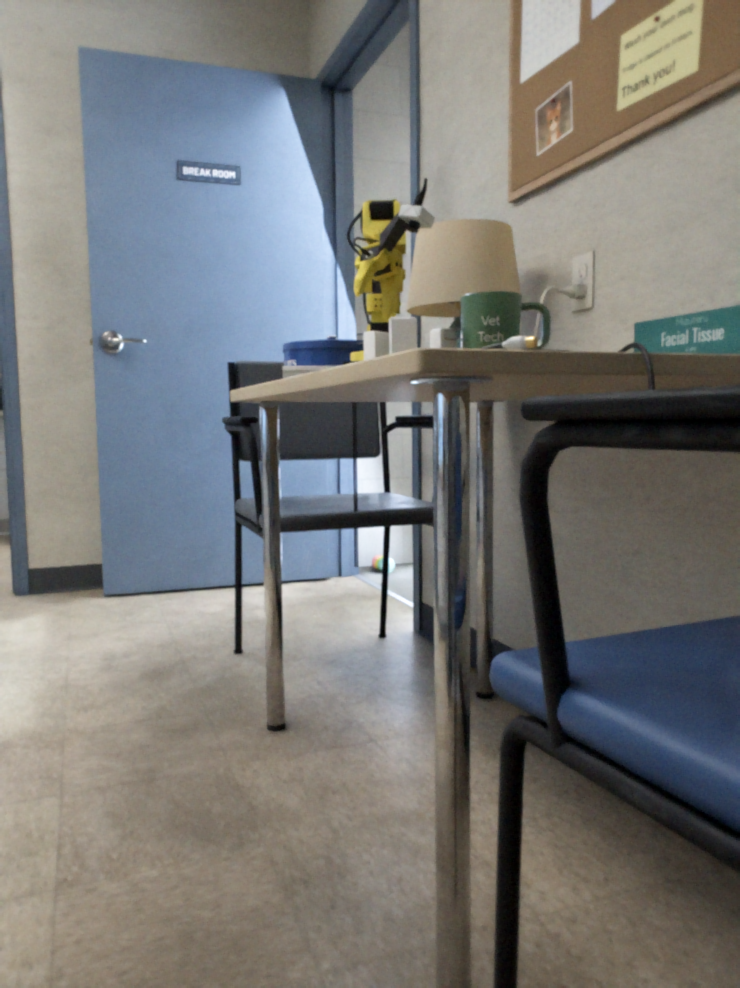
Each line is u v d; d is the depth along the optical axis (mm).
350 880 1134
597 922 1037
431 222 1055
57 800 1389
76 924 1047
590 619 1620
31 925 1047
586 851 1204
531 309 1032
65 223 3026
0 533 4761
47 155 2987
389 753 1561
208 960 973
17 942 1014
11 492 3022
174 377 3002
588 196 1570
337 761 1527
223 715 1775
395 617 2638
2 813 1347
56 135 2993
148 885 1130
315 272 3144
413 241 2348
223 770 1495
